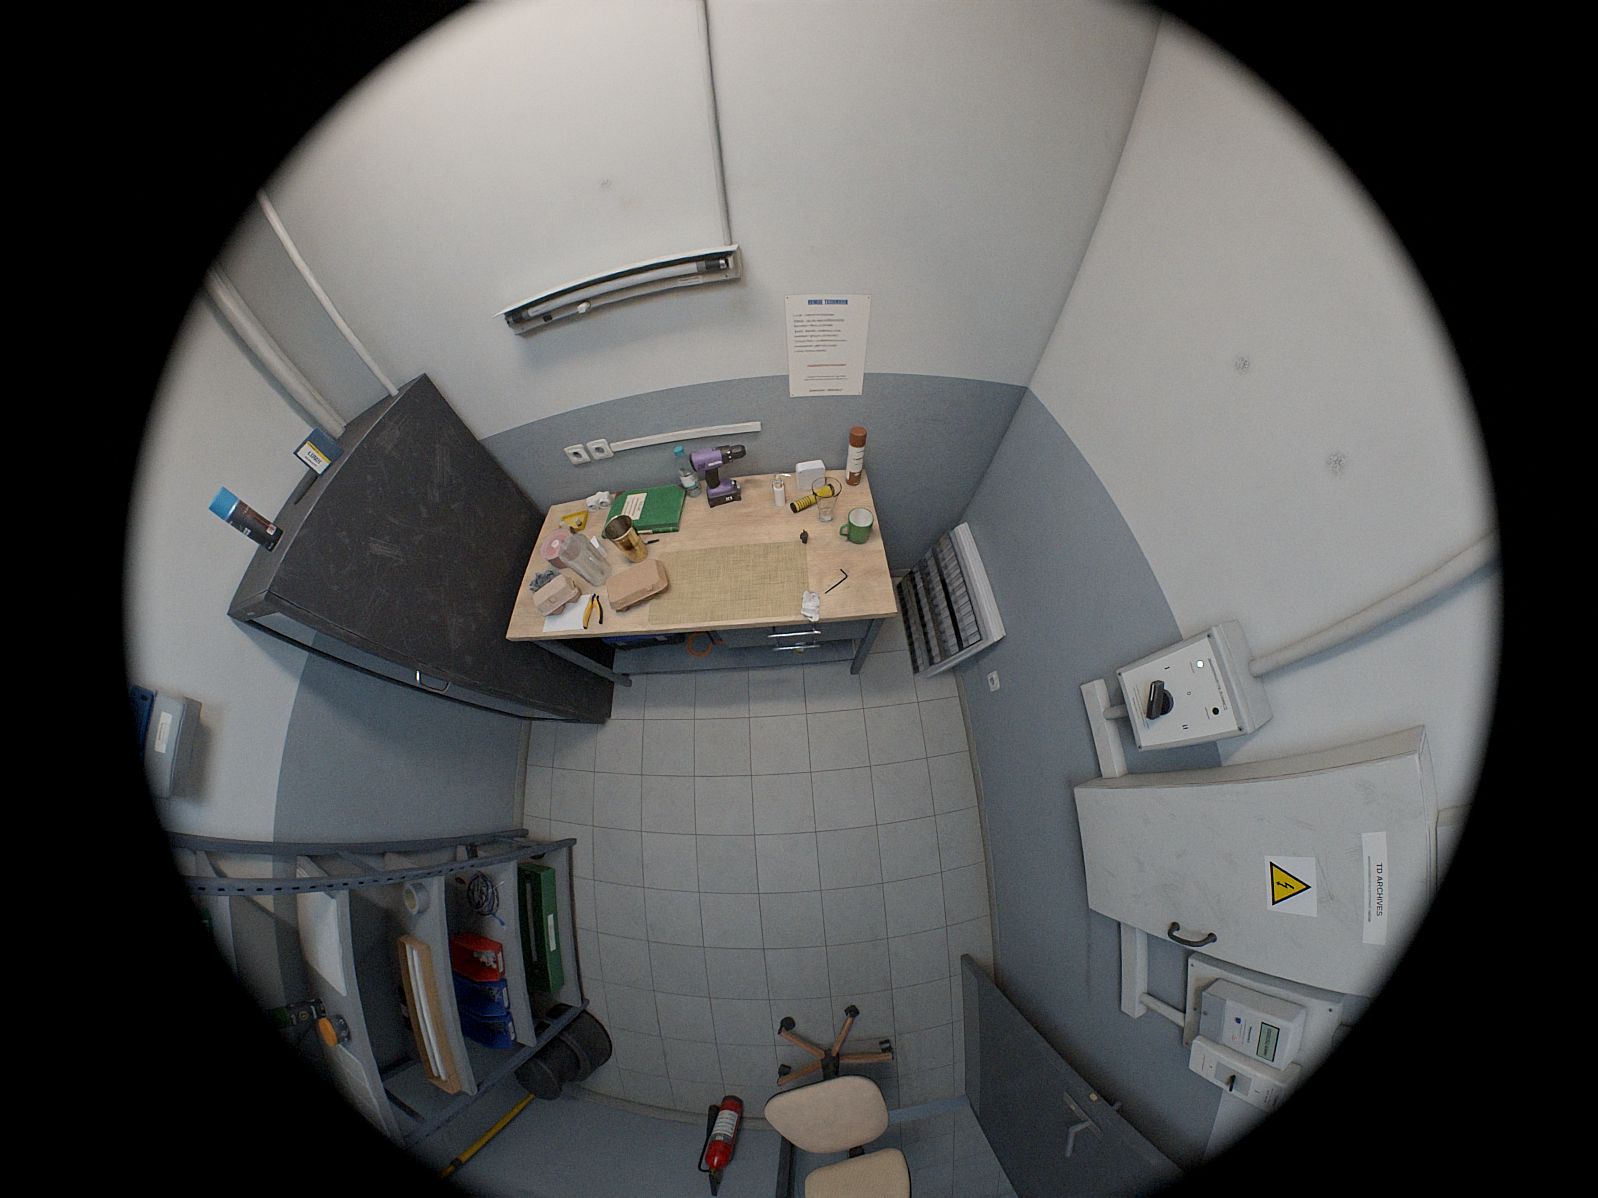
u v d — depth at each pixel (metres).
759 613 0.975
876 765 1.583
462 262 0.376
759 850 1.391
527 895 1.077
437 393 0.615
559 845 1.247
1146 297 0.406
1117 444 0.629
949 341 0.799
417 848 0.683
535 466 1.022
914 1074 0.774
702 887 1.293
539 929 1.015
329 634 0.364
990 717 1.401
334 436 0.465
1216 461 0.383
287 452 0.338
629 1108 0.556
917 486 1.370
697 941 1.158
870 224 0.521
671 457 1.119
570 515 1.153
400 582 0.569
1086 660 0.823
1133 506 0.618
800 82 0.237
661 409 0.937
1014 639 1.210
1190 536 0.474
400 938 0.390
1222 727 0.336
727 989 1.042
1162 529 0.544
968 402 0.992
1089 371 0.650
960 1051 0.823
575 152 0.277
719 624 0.961
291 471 0.367
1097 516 0.743
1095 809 0.609
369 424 0.444
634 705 1.706
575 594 0.952
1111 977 0.462
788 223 0.515
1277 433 0.249
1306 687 0.234
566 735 1.607
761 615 0.973
